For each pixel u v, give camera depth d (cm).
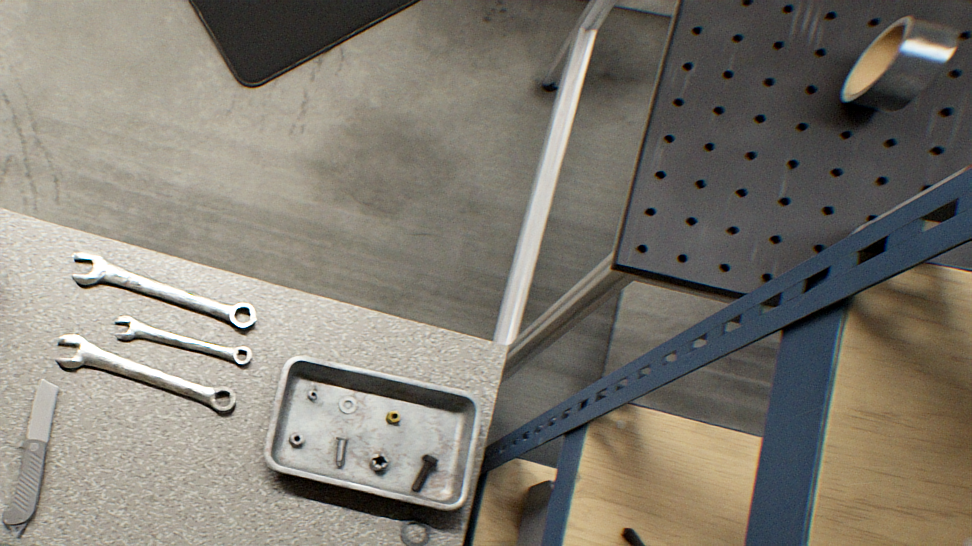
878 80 109.5
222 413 98.5
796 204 113.7
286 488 96.5
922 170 114.3
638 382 68.3
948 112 116.2
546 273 197.4
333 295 197.1
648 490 76.9
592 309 129.4
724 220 113.4
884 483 45.0
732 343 55.9
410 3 211.8
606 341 193.8
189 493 96.5
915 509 44.7
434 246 199.2
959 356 46.3
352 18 210.7
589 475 77.3
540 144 204.1
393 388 97.5
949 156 114.6
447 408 97.7
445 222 200.4
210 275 102.1
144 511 96.2
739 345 55.0
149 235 200.9
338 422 97.6
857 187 114.0
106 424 98.4
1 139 206.6
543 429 88.4
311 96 207.8
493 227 200.0
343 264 198.7
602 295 124.6
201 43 211.2
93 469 97.3
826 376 46.5
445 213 200.9
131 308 101.3
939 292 47.0
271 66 208.5
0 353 100.4
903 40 108.1
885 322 46.7
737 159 115.2
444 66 208.8
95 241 103.2
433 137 205.0
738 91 117.1
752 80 117.4
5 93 209.1
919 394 45.9
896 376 46.1
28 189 203.8
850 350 46.4
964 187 41.0
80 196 203.2
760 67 117.8
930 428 45.5
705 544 75.9
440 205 201.4
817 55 119.2
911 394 45.9
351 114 206.6
